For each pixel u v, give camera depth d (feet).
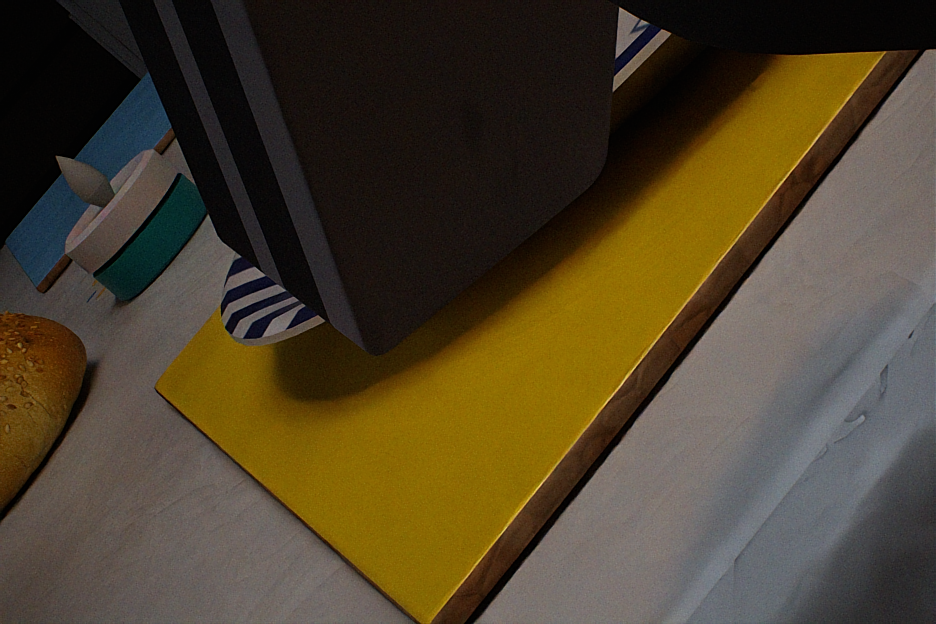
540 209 0.413
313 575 0.937
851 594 0.652
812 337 0.696
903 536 0.655
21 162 8.472
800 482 0.646
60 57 8.479
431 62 0.360
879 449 0.652
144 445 1.395
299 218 0.368
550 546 0.751
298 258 0.385
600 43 0.397
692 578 0.650
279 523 1.032
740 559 0.642
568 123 0.404
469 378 0.903
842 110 0.780
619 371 0.771
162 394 1.396
